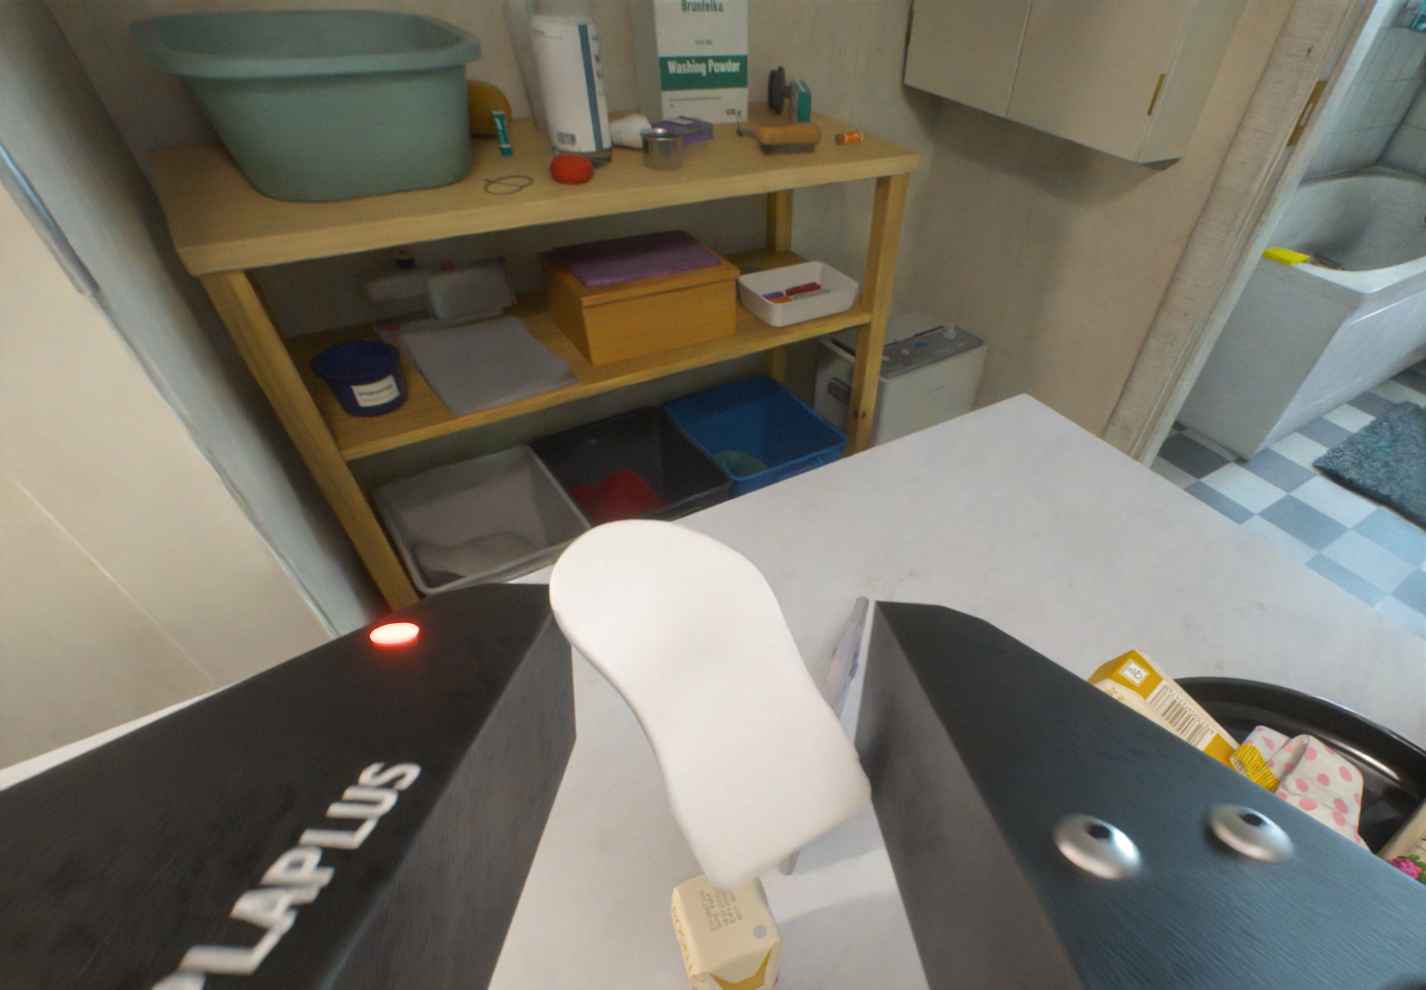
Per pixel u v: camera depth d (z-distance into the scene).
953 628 0.091
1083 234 1.316
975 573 0.570
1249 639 0.542
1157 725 0.072
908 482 0.649
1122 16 0.984
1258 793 0.062
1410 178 2.739
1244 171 1.052
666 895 0.374
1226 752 0.362
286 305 1.005
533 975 0.342
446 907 0.052
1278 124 0.997
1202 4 0.927
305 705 0.059
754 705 0.088
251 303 0.690
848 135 1.033
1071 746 0.066
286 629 0.547
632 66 1.072
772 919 0.276
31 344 0.358
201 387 0.524
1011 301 1.510
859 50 1.269
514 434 1.353
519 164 0.861
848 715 0.464
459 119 0.757
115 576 0.451
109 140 0.679
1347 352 2.056
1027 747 0.065
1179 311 1.218
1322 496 2.107
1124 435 1.410
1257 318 2.016
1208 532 0.633
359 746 0.054
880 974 0.355
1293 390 2.018
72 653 0.468
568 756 0.095
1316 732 0.439
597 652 0.083
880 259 1.145
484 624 0.077
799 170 0.944
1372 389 2.639
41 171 0.365
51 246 0.335
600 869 0.381
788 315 1.132
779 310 1.114
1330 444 2.326
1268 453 2.253
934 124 1.469
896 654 0.085
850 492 0.632
